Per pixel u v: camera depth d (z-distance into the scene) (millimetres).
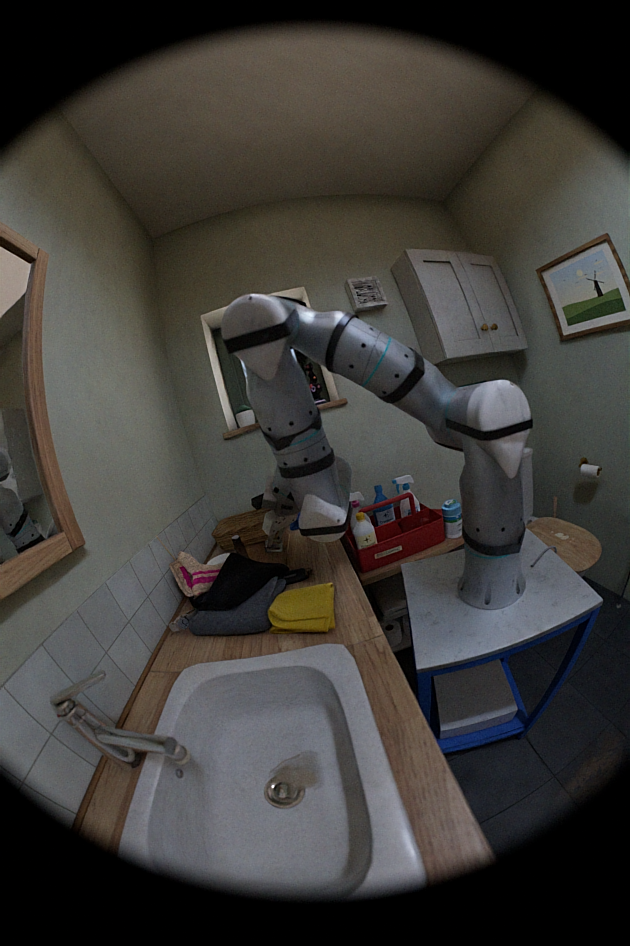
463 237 1036
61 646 198
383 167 731
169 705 253
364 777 130
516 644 273
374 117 397
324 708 316
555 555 401
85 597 304
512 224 681
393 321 1078
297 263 999
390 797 96
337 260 1013
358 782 162
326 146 580
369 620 411
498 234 803
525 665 629
